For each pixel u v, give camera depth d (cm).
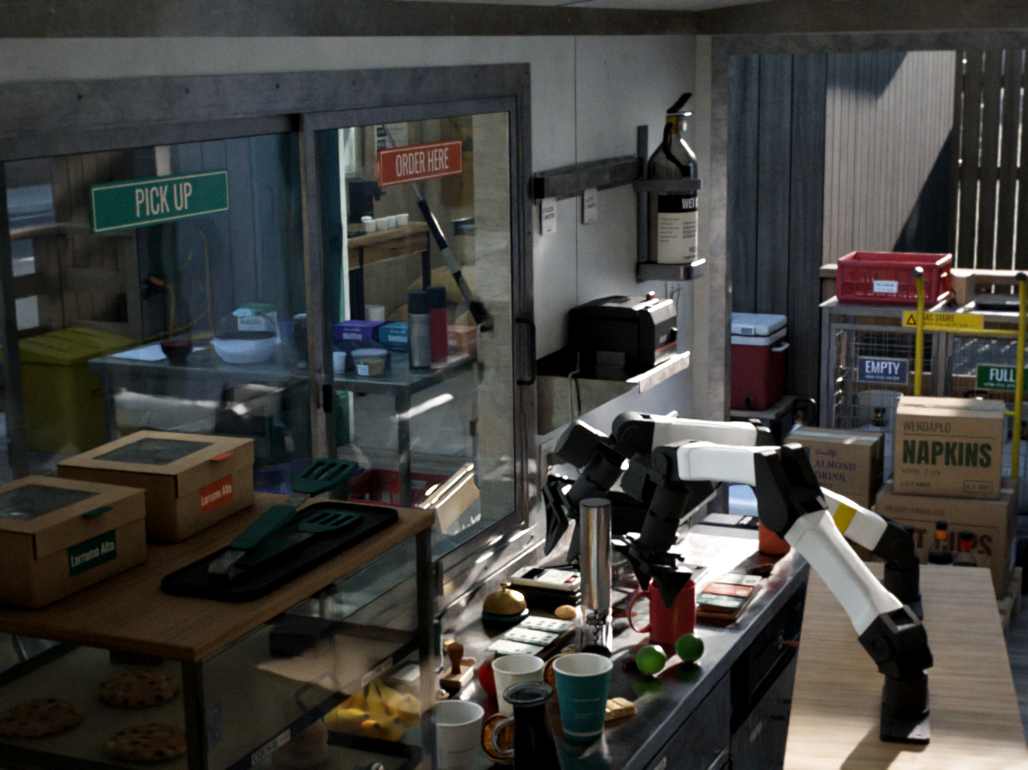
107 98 199.0
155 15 206.6
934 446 542.6
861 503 566.4
